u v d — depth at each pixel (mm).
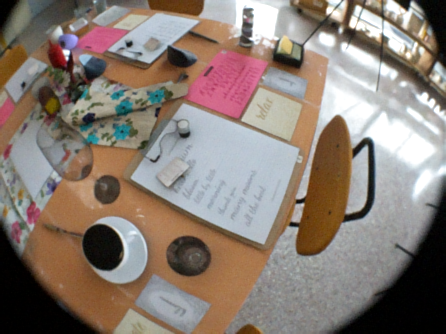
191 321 275
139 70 648
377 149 1336
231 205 414
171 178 431
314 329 665
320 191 520
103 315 256
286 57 640
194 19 826
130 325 252
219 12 2407
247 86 600
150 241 373
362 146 464
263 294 857
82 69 669
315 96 587
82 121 515
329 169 516
